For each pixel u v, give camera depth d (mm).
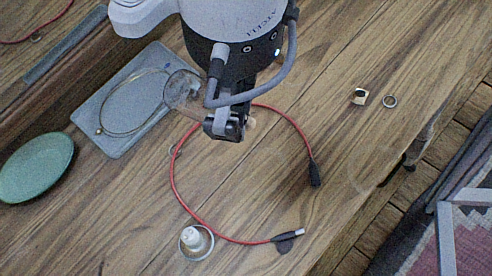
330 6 811
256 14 296
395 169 767
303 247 652
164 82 787
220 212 686
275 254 653
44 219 713
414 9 788
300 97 747
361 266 1337
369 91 737
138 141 748
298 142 716
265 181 697
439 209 1230
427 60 747
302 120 730
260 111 745
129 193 714
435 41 759
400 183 1420
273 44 338
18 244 702
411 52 756
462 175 1092
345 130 715
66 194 726
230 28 303
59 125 777
